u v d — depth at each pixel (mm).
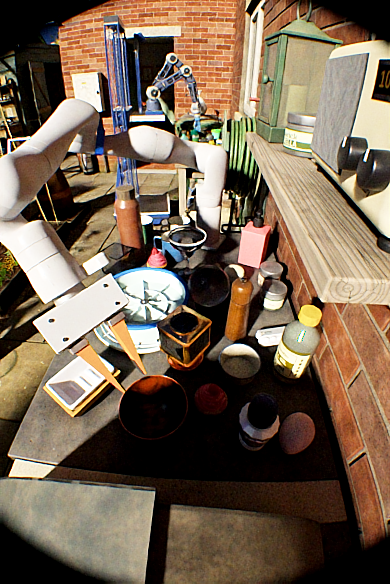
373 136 187
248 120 1032
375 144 184
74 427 485
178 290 765
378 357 388
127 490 209
